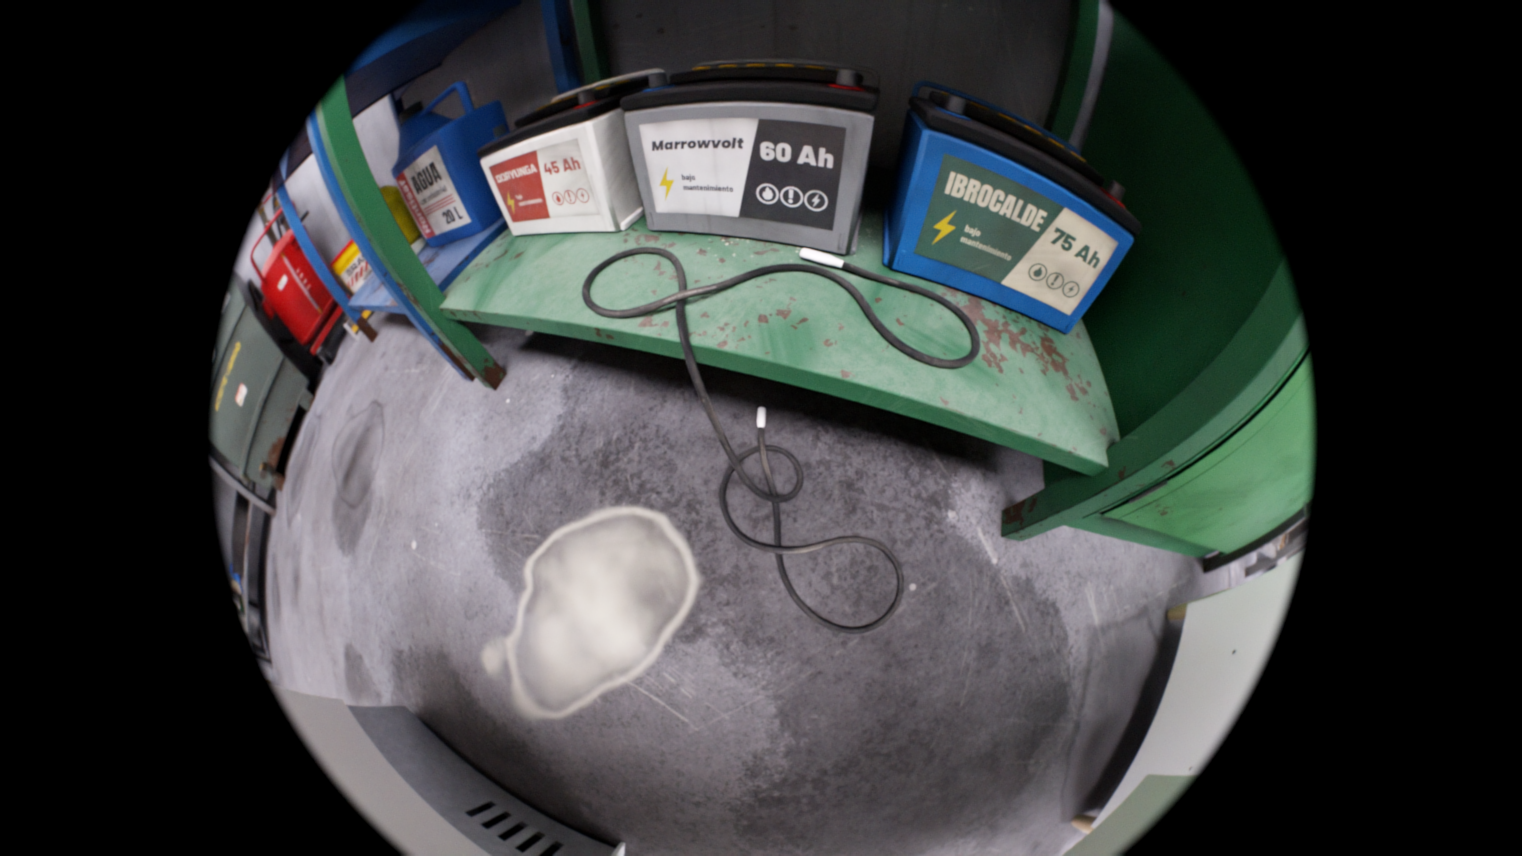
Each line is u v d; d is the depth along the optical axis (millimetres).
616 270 317
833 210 275
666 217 329
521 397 485
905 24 223
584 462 431
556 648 314
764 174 260
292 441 444
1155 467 151
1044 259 224
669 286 299
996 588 344
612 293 298
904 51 276
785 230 312
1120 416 260
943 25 196
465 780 144
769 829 207
